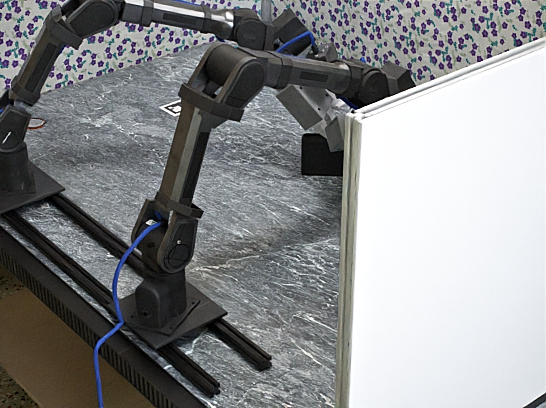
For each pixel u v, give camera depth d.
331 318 1.704
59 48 1.876
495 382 1.441
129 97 2.403
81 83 2.466
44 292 1.801
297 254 1.861
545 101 1.236
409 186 1.134
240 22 1.927
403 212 1.146
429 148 1.129
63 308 1.759
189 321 1.655
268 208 1.993
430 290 1.244
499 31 2.166
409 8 2.343
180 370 1.585
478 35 2.214
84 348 2.404
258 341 1.654
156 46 2.567
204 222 1.951
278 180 2.082
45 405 2.243
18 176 1.973
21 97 1.900
